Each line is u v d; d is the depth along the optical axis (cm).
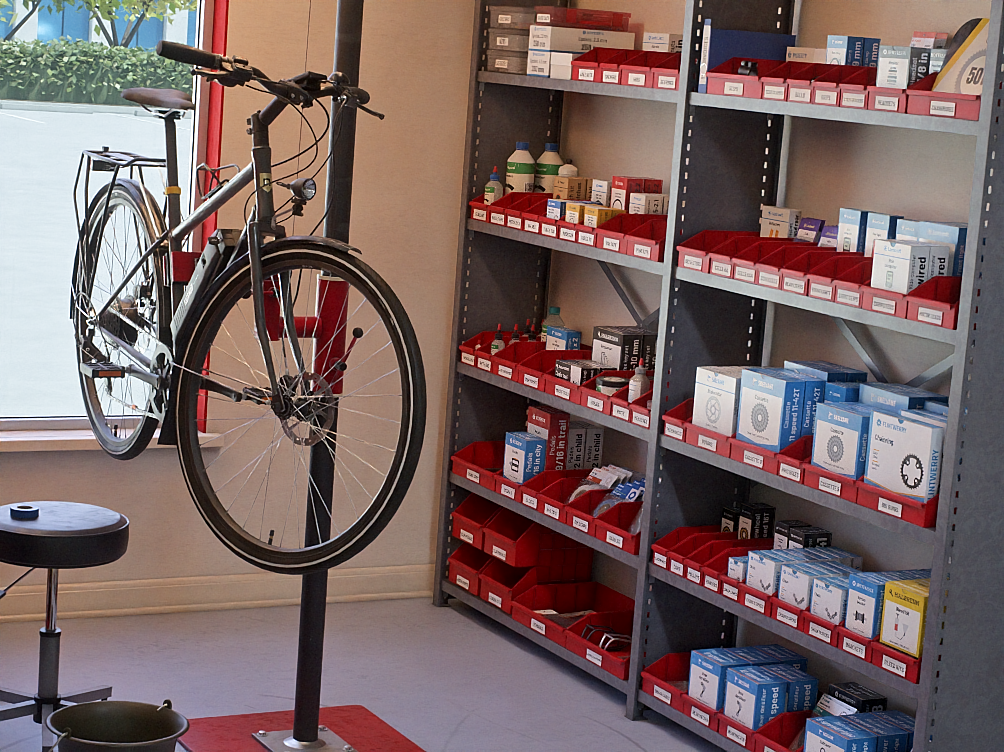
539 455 667.6
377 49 685.4
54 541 523.2
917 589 505.2
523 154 687.6
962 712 502.3
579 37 651.8
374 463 709.5
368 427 706.3
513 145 698.9
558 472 669.1
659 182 645.7
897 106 504.2
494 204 680.9
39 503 551.1
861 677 573.4
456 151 704.4
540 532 673.3
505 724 595.1
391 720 591.2
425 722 591.6
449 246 709.0
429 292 708.4
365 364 701.9
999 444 493.8
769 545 595.8
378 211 695.0
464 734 583.9
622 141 676.7
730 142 591.8
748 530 595.0
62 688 597.8
